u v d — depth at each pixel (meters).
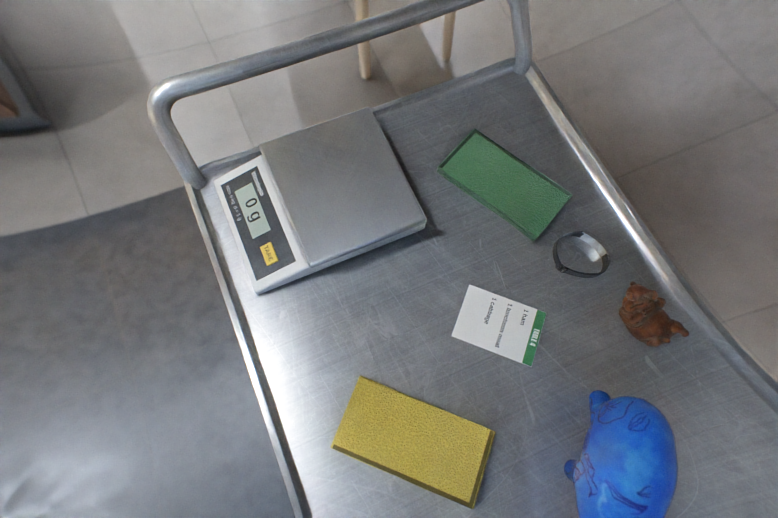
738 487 0.493
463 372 0.520
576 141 0.623
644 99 1.699
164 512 1.218
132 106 1.632
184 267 1.439
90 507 1.225
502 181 0.587
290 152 0.549
